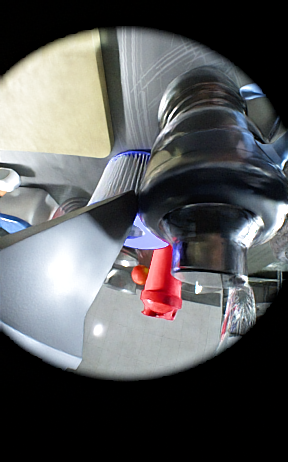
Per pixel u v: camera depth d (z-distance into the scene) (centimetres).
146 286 33.9
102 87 12.4
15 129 18.3
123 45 10.1
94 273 5.8
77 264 5.3
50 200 33.1
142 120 15.0
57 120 15.8
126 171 16.3
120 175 16.1
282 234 12.6
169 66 10.7
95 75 11.4
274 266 233.8
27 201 29.5
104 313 172.2
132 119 15.2
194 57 9.6
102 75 11.9
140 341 150.5
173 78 11.3
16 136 19.3
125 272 78.2
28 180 30.9
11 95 14.3
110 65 11.6
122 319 166.1
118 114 15.1
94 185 26.2
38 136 18.4
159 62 10.6
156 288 31.6
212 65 9.6
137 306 172.3
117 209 6.7
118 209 6.7
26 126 17.5
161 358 137.2
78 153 19.1
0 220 29.6
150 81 12.0
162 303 29.2
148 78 11.8
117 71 11.9
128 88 12.9
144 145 17.3
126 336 155.2
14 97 14.4
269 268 245.2
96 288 5.9
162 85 12.0
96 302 180.5
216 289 39.3
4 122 17.6
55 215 28.9
